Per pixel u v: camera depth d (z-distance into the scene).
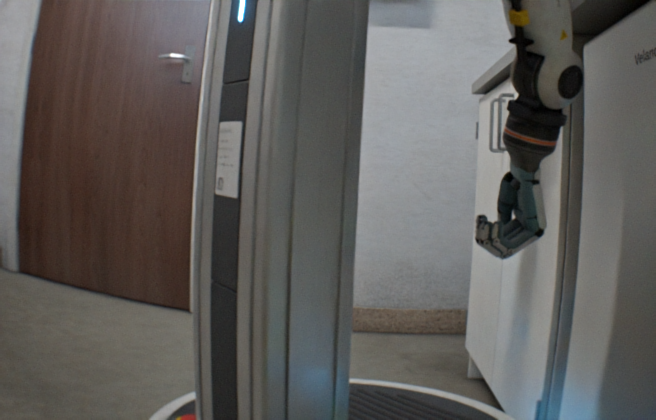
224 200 0.536
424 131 2.143
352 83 0.561
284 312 0.478
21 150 2.070
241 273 0.495
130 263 2.003
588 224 0.773
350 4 0.570
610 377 0.601
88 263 1.992
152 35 2.185
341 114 0.547
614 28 0.736
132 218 2.040
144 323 1.704
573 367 0.731
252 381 0.464
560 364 0.813
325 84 0.538
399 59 2.193
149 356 1.385
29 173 2.051
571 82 0.557
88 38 2.174
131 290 1.981
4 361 1.028
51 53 2.156
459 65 2.196
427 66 2.191
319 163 0.522
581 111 0.897
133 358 1.337
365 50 0.578
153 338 1.560
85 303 1.780
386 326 1.983
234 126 0.541
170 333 1.651
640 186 0.620
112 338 1.467
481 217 0.626
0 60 2.138
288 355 0.469
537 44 0.549
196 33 2.191
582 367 0.698
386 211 2.081
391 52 2.198
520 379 0.931
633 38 0.672
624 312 0.606
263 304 0.463
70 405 0.923
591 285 0.726
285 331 0.475
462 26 2.226
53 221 2.017
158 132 2.110
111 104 2.124
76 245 2.004
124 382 1.147
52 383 1.006
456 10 2.238
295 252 0.491
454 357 1.679
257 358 0.456
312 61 0.530
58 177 2.055
